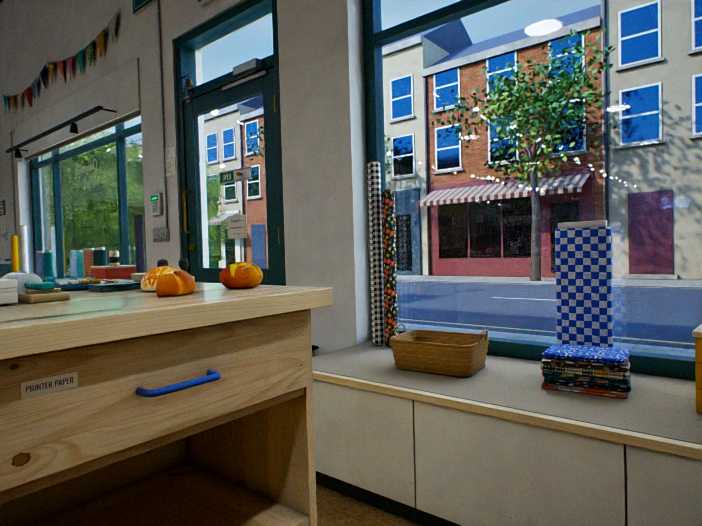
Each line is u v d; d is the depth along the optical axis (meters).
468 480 1.551
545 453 1.392
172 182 3.594
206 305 0.821
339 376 1.892
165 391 0.747
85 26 4.438
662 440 1.203
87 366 0.696
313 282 2.701
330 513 1.813
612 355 1.578
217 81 3.229
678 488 1.190
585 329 1.810
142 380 0.760
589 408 1.443
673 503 1.197
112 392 0.723
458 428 1.567
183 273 0.994
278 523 1.058
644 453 1.233
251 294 0.963
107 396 0.717
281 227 2.881
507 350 2.134
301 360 1.037
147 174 3.823
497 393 1.613
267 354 0.962
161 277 0.966
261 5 2.961
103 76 4.245
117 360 0.729
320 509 1.843
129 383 0.743
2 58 5.961
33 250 5.881
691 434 1.230
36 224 5.846
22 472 0.632
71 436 0.678
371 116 2.562
